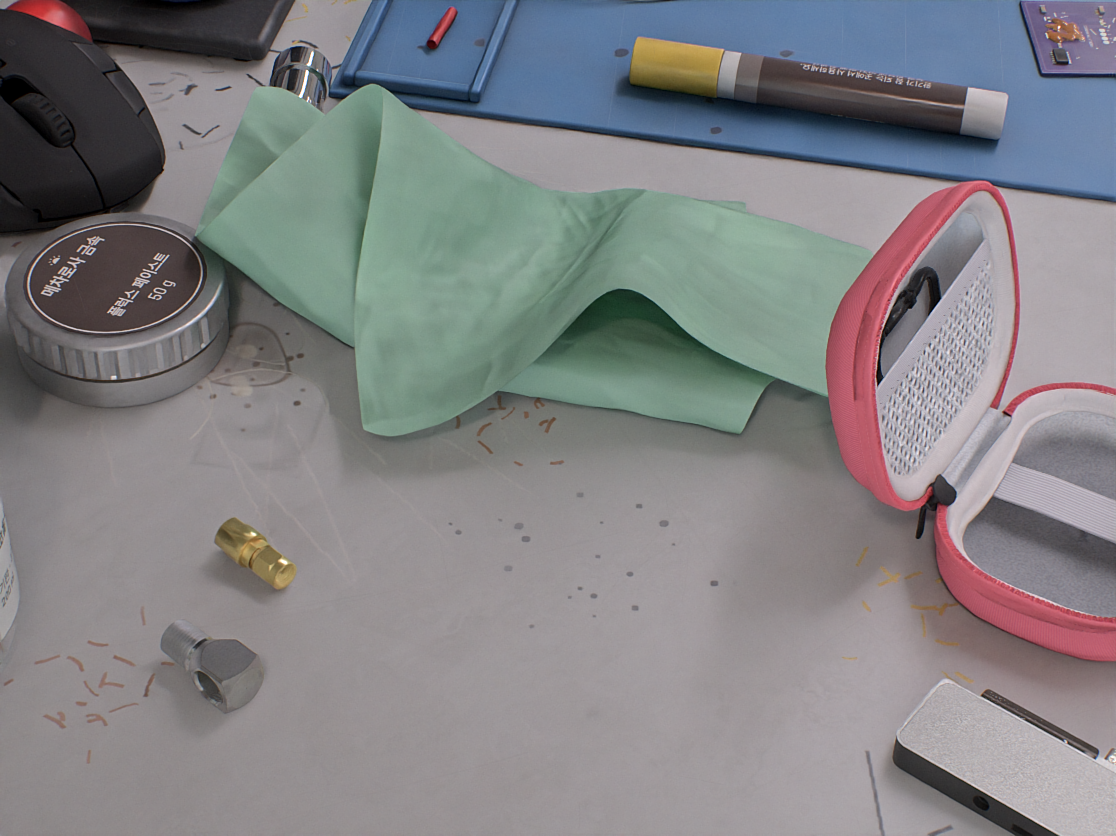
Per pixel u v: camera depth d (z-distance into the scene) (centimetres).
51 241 66.2
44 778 54.6
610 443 63.9
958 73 77.6
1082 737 56.3
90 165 69.1
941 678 57.7
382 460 63.1
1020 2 80.7
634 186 72.8
